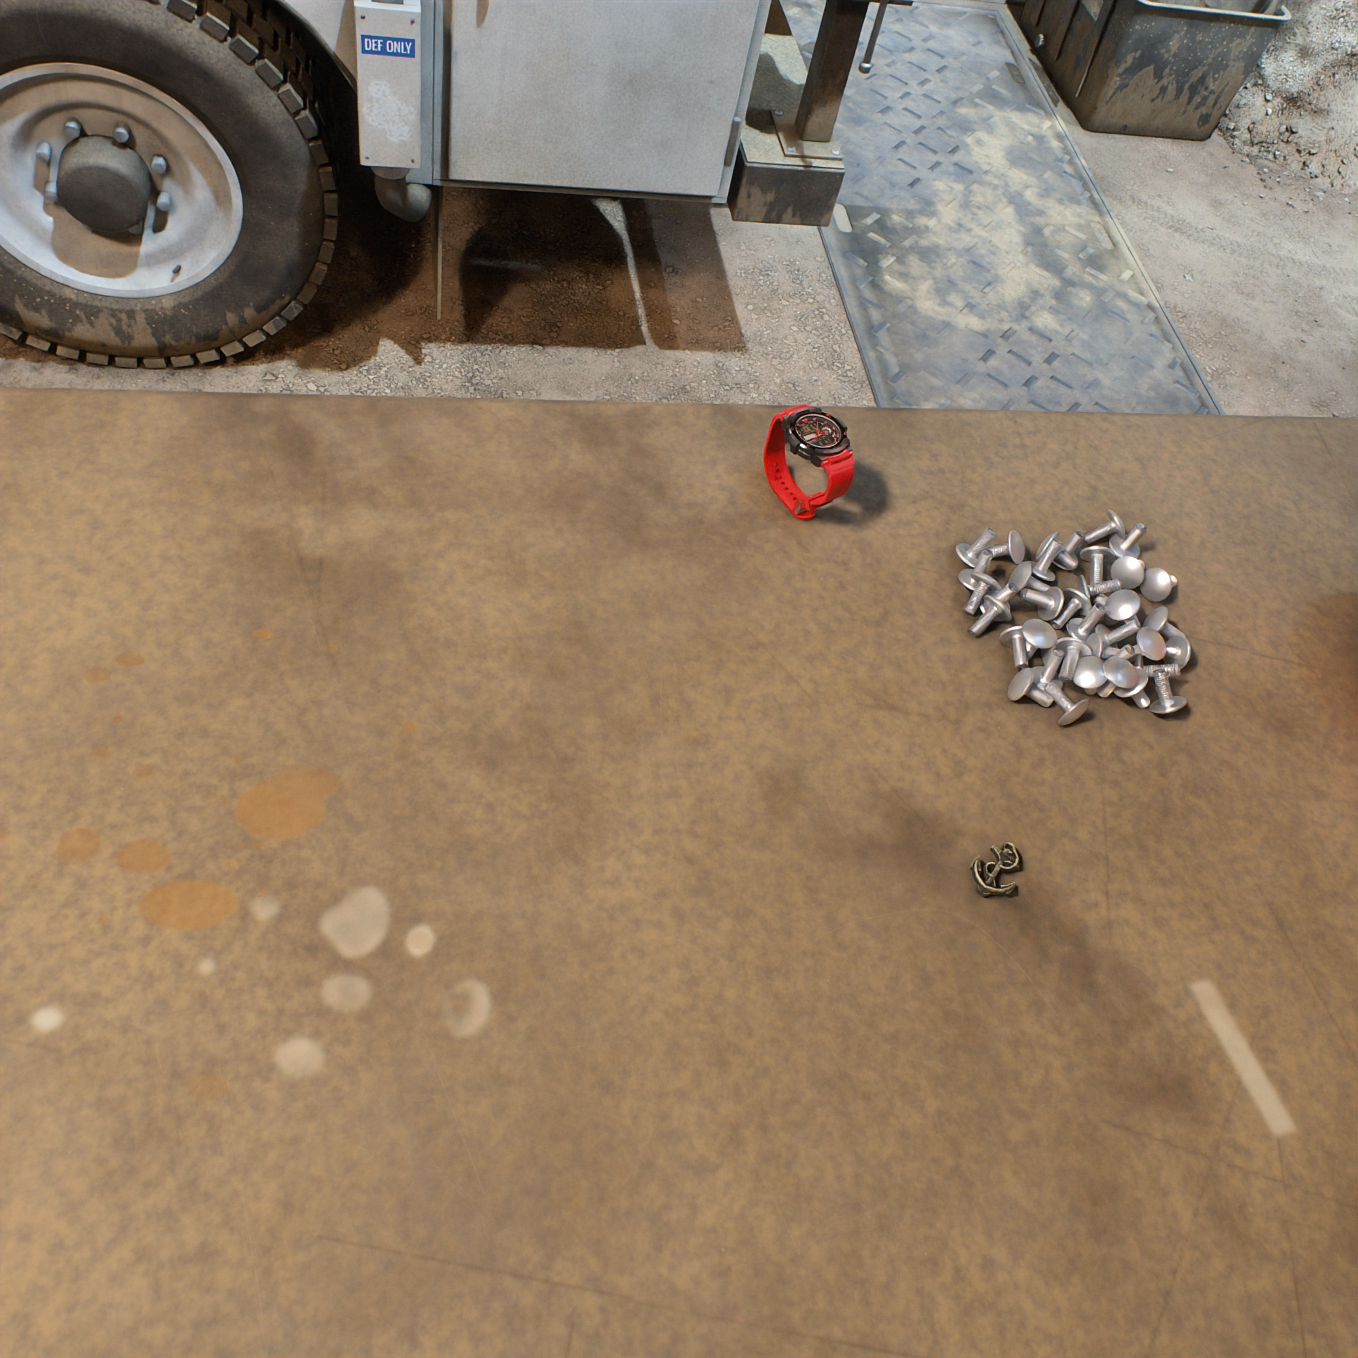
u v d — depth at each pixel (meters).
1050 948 0.482
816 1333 0.388
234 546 0.525
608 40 2.078
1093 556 0.602
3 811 0.439
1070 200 3.524
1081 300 3.243
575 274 2.943
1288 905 0.514
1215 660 0.588
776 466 0.601
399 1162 0.395
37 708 0.465
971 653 0.564
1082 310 3.218
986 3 4.171
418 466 0.570
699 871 0.475
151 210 2.302
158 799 0.452
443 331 2.742
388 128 2.020
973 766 0.527
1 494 0.519
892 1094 0.437
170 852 0.442
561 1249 0.389
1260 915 0.508
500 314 2.810
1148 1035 0.468
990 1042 0.455
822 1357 0.384
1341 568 0.643
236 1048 0.407
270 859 0.447
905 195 3.387
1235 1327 0.411
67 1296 0.358
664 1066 0.428
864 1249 0.405
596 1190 0.401
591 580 0.549
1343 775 0.561
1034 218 3.435
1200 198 3.669
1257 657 0.595
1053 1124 0.441
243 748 0.471
